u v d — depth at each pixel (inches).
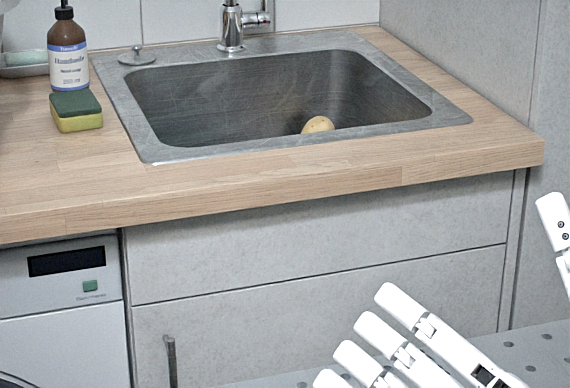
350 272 59.02
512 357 45.53
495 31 61.75
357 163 54.71
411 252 59.85
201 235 54.88
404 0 73.63
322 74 73.48
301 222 56.57
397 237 59.08
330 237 57.59
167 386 58.18
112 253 54.67
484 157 56.81
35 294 54.19
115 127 59.40
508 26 60.20
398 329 61.92
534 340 46.75
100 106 58.97
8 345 55.09
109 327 56.66
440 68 69.10
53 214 49.91
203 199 52.24
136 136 57.74
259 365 59.66
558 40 57.14
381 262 59.44
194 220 54.37
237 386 43.66
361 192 57.03
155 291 55.38
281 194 53.59
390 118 68.11
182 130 71.54
